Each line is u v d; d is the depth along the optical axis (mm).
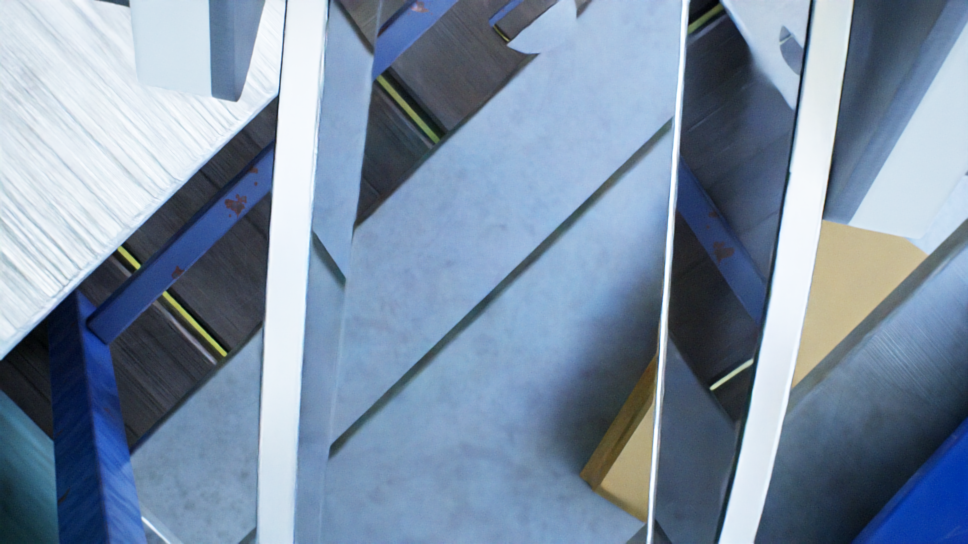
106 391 1134
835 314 805
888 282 808
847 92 155
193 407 1047
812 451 550
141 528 904
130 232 532
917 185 147
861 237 803
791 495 551
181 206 1396
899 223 152
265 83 532
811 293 803
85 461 965
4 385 1388
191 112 529
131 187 529
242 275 1409
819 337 806
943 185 146
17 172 523
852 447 552
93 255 530
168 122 529
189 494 1052
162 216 1395
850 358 549
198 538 1056
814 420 549
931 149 142
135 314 1276
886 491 555
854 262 804
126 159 528
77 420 1049
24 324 529
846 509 554
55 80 522
